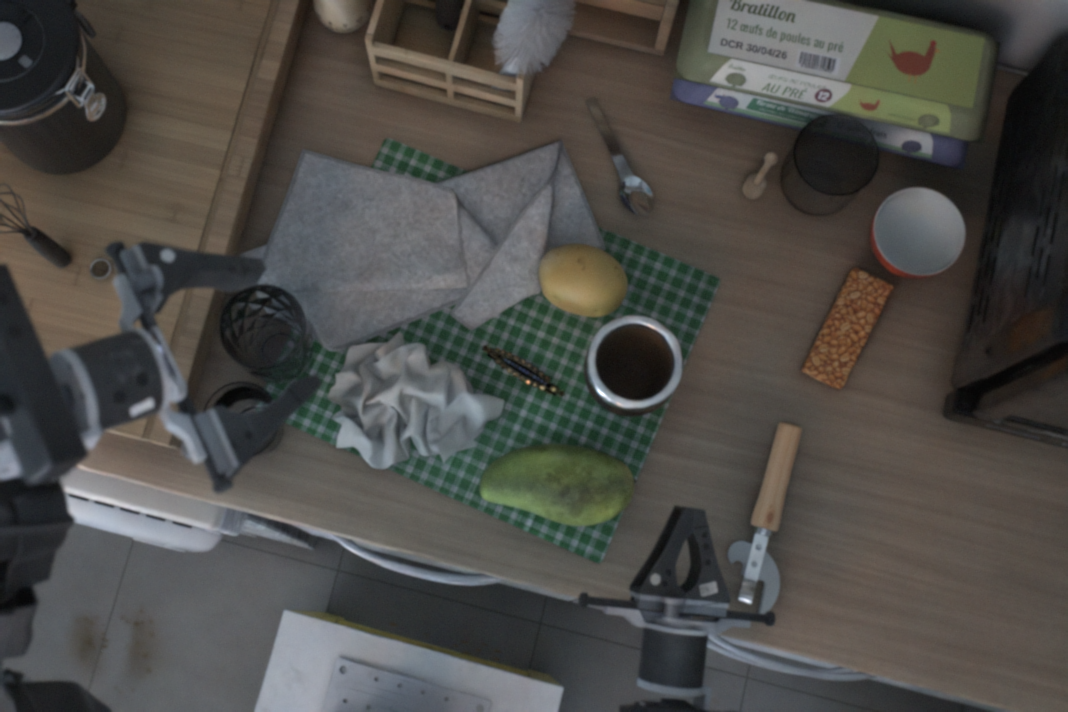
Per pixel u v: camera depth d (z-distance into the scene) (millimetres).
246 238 1488
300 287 1461
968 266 1465
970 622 1390
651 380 1436
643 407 1350
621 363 1442
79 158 1417
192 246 1433
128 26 1485
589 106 1508
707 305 1461
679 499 1421
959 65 1365
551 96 1513
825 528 1412
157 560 2326
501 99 1454
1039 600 1393
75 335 1416
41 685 1044
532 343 1456
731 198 1486
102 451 1444
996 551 1404
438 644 2288
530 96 1514
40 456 792
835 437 1431
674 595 1254
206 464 924
